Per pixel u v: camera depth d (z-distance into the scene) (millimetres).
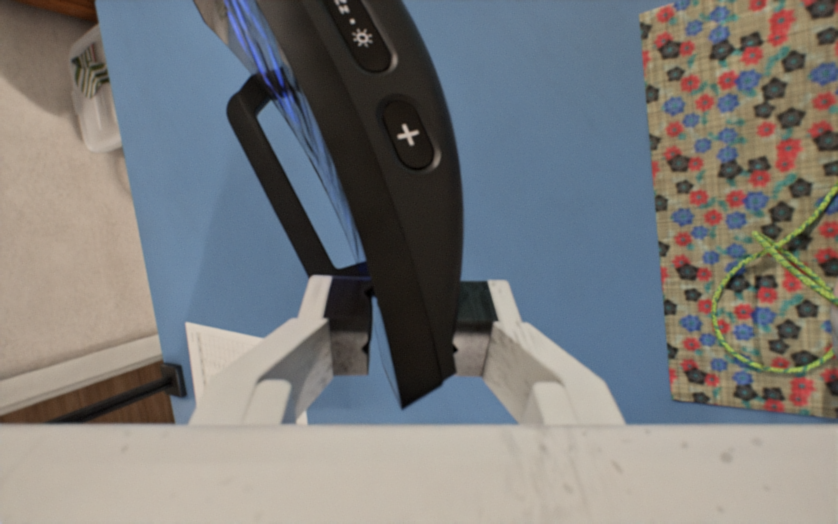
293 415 74
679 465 55
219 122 620
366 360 95
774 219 298
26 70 1080
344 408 565
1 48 1042
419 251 89
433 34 418
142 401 1404
